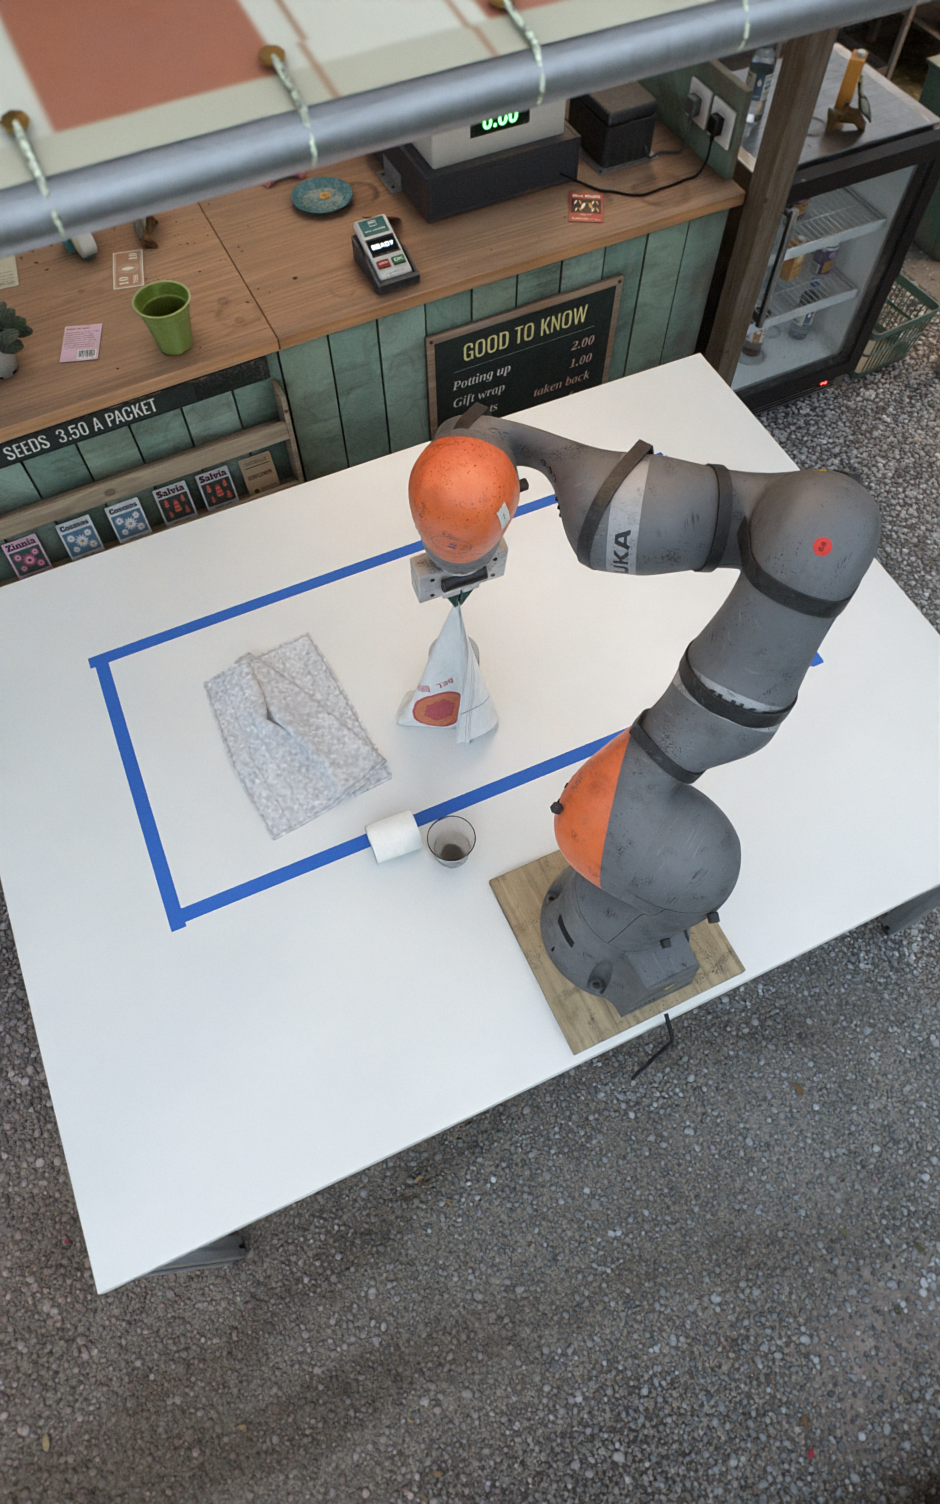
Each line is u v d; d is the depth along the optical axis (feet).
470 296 6.940
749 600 3.159
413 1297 6.275
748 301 7.880
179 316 6.014
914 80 13.517
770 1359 6.089
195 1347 6.131
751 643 3.224
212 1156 4.423
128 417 6.403
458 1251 6.405
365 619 5.900
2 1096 6.901
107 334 6.408
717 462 6.525
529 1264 6.364
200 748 5.470
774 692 3.329
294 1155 4.424
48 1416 5.963
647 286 7.645
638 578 6.041
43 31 1.288
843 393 10.386
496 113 1.340
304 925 4.961
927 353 10.701
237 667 5.628
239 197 7.161
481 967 4.849
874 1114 6.804
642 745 3.561
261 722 5.430
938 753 5.424
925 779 5.344
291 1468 5.830
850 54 8.391
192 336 6.387
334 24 1.309
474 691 5.024
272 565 6.112
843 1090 6.886
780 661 3.233
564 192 7.160
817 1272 6.325
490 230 6.932
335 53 1.285
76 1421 5.937
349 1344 6.147
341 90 1.252
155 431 6.659
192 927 4.958
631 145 7.208
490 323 7.176
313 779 5.355
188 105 1.229
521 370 7.735
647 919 3.976
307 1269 6.358
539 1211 6.521
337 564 6.111
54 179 1.168
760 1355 6.100
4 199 1.155
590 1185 6.598
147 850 5.168
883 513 9.534
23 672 5.732
